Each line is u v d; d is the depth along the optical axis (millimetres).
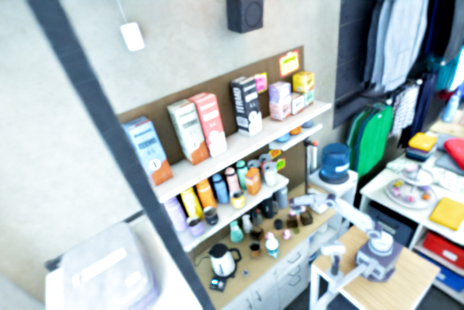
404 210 1971
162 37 1070
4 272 1075
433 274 1400
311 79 1546
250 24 1126
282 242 1769
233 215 1507
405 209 1977
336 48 1785
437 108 3819
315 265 1593
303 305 2196
